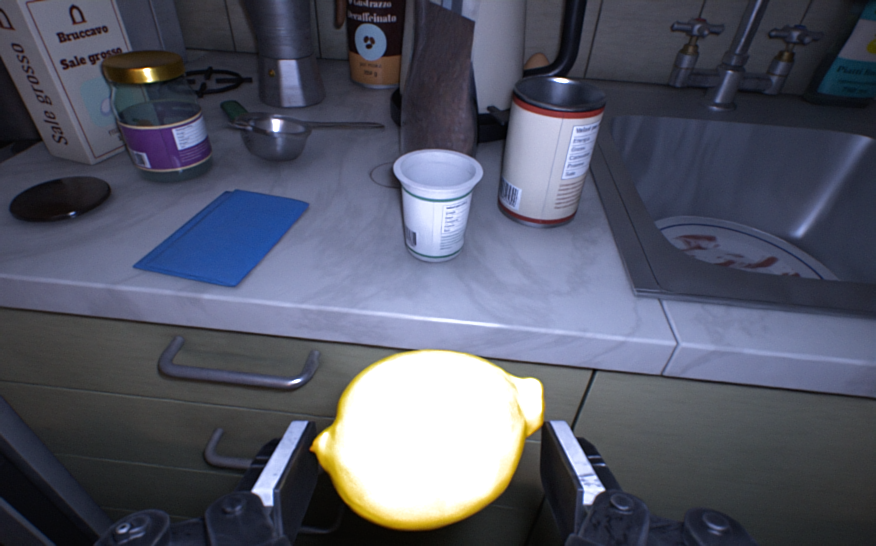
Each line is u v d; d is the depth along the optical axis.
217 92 0.647
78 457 0.560
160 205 0.418
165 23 0.707
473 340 0.331
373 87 0.692
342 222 0.410
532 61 0.685
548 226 0.416
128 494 0.612
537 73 0.571
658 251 0.391
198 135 0.442
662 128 0.653
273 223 0.396
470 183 0.328
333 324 0.334
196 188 0.444
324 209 0.425
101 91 0.460
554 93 0.413
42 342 0.424
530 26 0.740
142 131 0.412
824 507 0.471
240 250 0.364
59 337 0.417
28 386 0.472
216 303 0.332
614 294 0.351
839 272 0.632
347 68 0.767
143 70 0.387
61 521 0.617
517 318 0.326
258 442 0.497
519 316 0.328
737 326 0.330
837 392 0.328
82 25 0.429
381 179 0.475
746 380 0.330
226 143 0.524
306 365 0.382
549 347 0.328
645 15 0.716
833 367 0.314
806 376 0.322
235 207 0.413
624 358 0.328
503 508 0.537
